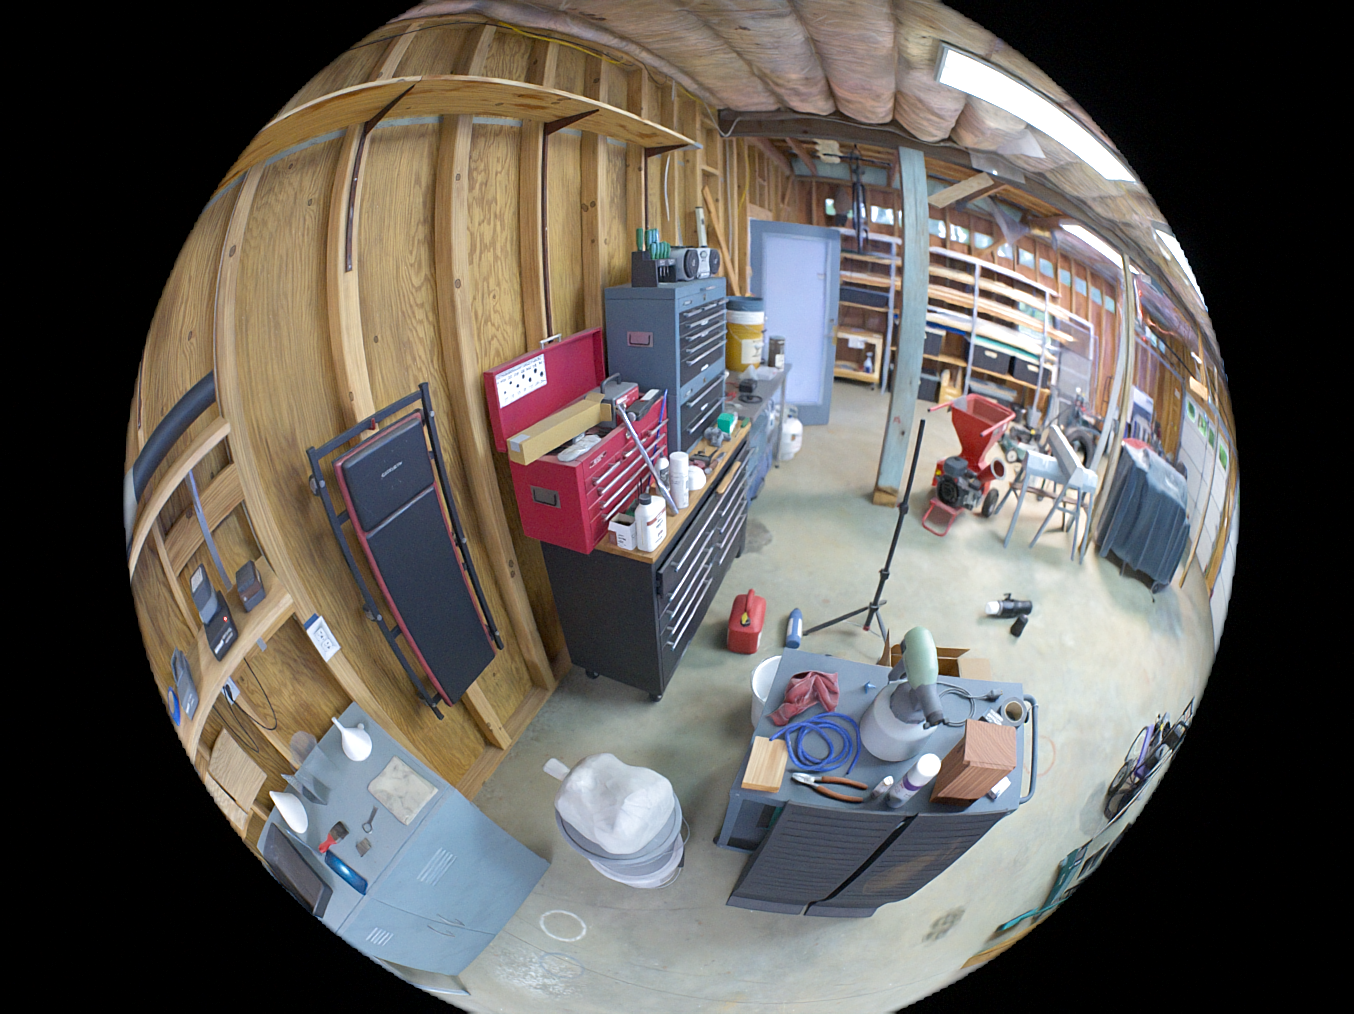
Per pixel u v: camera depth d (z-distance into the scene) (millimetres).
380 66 297
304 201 501
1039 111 448
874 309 5876
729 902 1076
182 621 317
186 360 296
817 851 801
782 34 863
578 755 1745
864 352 6189
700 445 2157
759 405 2696
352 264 726
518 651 1887
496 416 1343
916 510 3362
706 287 1886
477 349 1365
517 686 1903
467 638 1354
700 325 1910
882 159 3756
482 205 1149
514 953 725
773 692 1169
